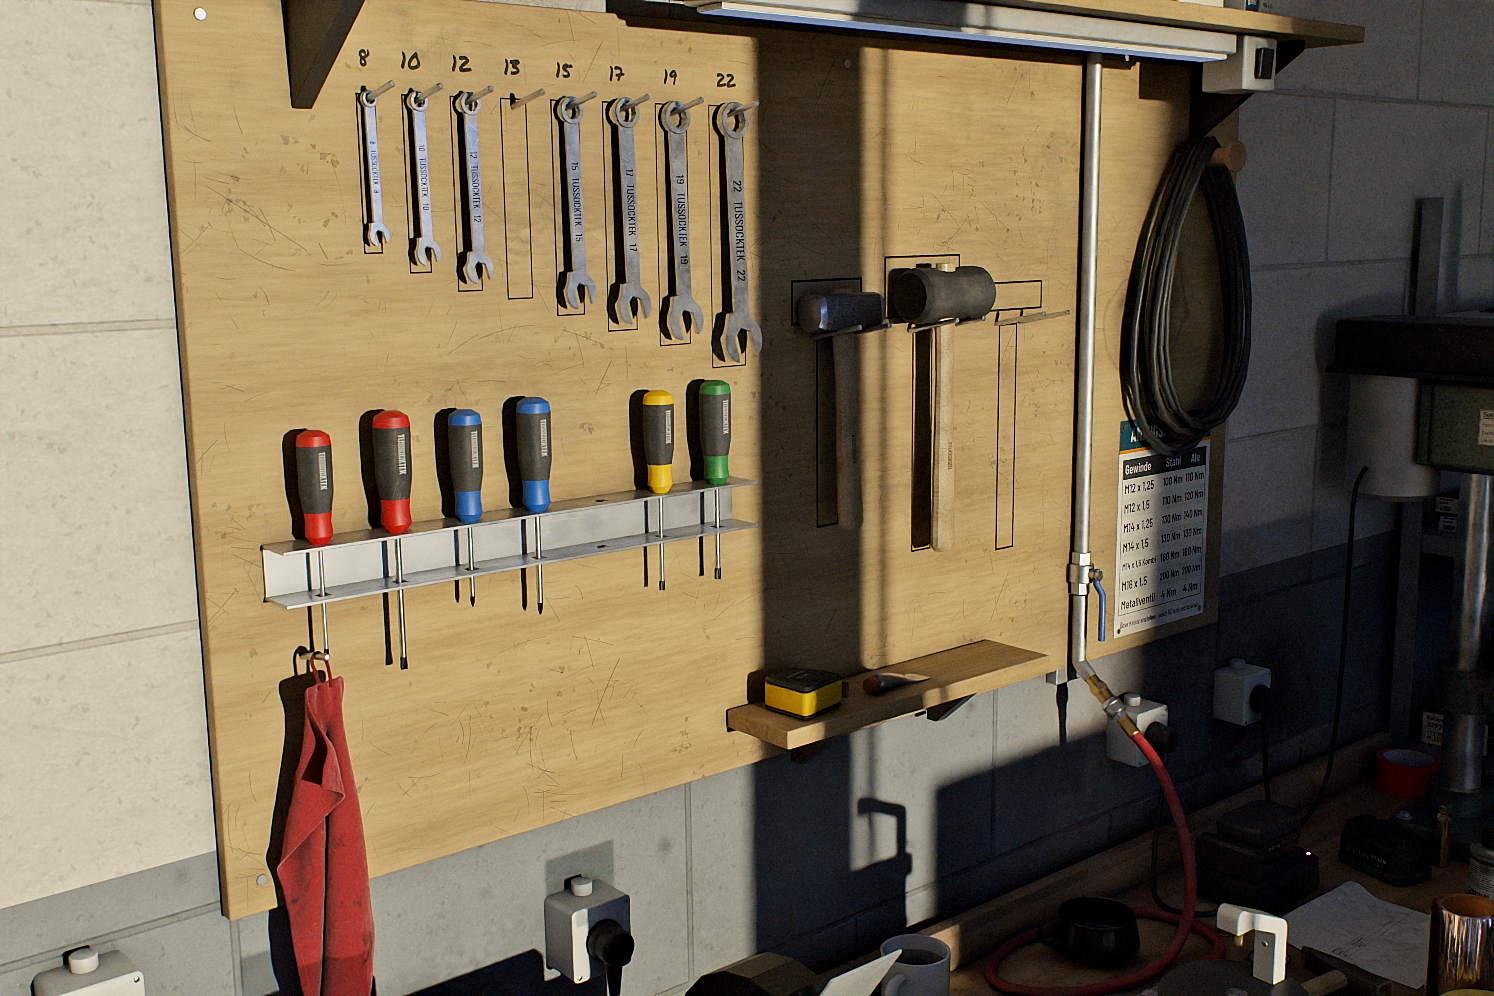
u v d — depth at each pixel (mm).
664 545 1569
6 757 1198
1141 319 1998
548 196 1428
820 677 1638
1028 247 1873
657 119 1496
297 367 1292
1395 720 2632
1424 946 1967
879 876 1871
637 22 1467
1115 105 1947
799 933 1794
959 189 1782
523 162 1406
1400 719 2625
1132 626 2113
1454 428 2212
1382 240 2451
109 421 1216
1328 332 2381
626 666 1557
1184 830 1932
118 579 1236
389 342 1343
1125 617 2099
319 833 1312
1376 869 2169
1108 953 1911
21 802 1210
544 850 1542
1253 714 2282
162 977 1302
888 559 1784
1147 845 2166
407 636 1391
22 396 1172
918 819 1904
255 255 1257
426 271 1357
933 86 1734
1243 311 2121
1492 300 2723
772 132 1591
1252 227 2210
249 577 1288
